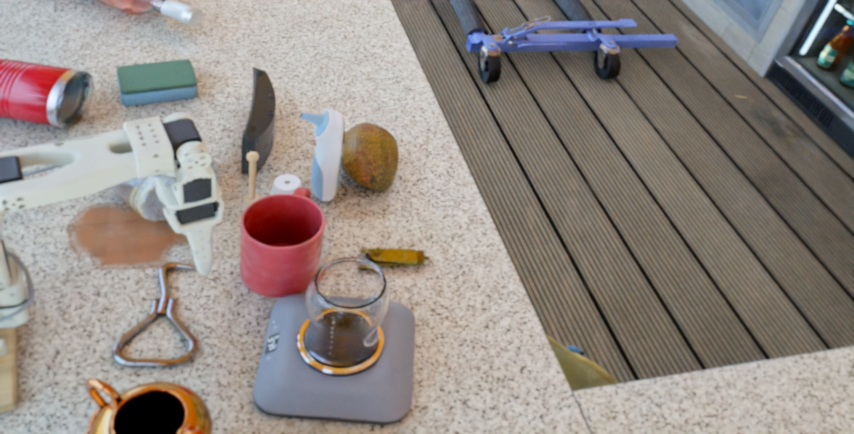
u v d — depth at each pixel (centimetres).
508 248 206.7
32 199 64.3
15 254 72.2
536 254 206.1
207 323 82.2
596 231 215.0
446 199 101.1
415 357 81.3
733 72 289.9
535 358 82.6
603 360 180.9
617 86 275.0
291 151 105.8
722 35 308.9
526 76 274.4
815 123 267.9
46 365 76.5
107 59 119.0
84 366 76.8
